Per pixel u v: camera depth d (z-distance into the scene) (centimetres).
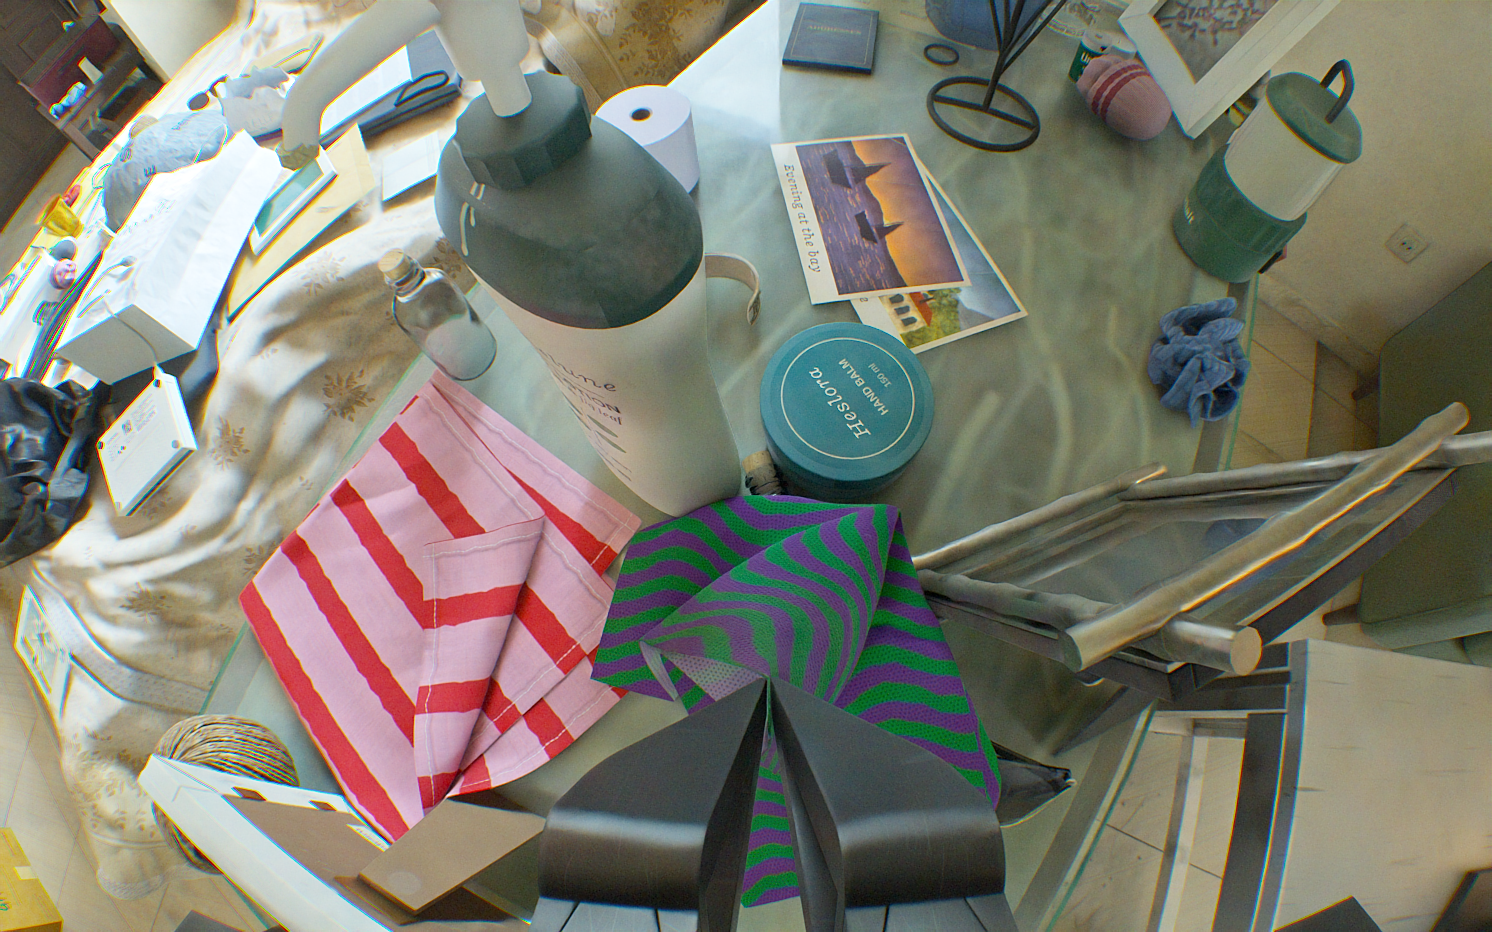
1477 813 19.7
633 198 13.2
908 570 26.4
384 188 78.6
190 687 65.8
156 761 14.8
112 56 131.6
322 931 13.2
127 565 57.4
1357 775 22.0
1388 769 21.8
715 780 7.8
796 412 29.9
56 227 83.0
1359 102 73.0
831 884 9.1
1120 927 85.3
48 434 59.5
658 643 18.6
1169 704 36.7
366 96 83.6
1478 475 64.0
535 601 30.6
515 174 12.4
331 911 13.9
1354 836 20.9
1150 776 94.3
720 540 28.6
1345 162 24.0
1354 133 22.9
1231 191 31.0
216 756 22.2
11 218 186.7
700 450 24.7
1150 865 88.7
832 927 8.4
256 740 25.2
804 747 9.0
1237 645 8.9
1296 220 30.2
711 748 9.0
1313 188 26.8
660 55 88.2
